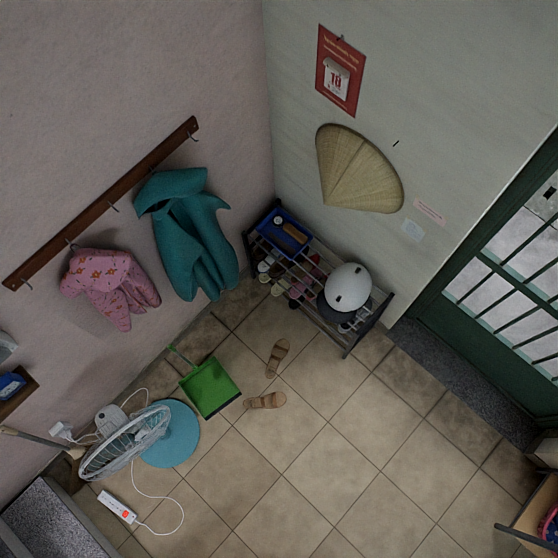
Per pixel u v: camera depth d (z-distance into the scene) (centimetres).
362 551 280.1
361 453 295.7
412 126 148.2
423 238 192.7
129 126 148.2
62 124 128.5
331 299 245.4
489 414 301.0
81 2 109.7
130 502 290.1
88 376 247.6
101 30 118.4
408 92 138.7
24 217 140.5
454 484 289.6
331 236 260.2
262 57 176.6
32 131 122.8
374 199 181.7
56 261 165.3
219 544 282.6
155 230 188.1
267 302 324.8
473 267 329.3
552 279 325.7
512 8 99.5
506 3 99.6
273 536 283.3
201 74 157.4
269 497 289.5
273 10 155.0
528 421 299.4
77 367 231.2
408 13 118.7
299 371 311.0
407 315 318.2
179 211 191.8
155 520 286.9
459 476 290.9
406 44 126.3
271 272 271.7
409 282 232.4
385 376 309.0
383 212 193.8
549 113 111.2
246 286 328.4
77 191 150.0
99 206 160.1
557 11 93.6
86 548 266.9
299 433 299.8
